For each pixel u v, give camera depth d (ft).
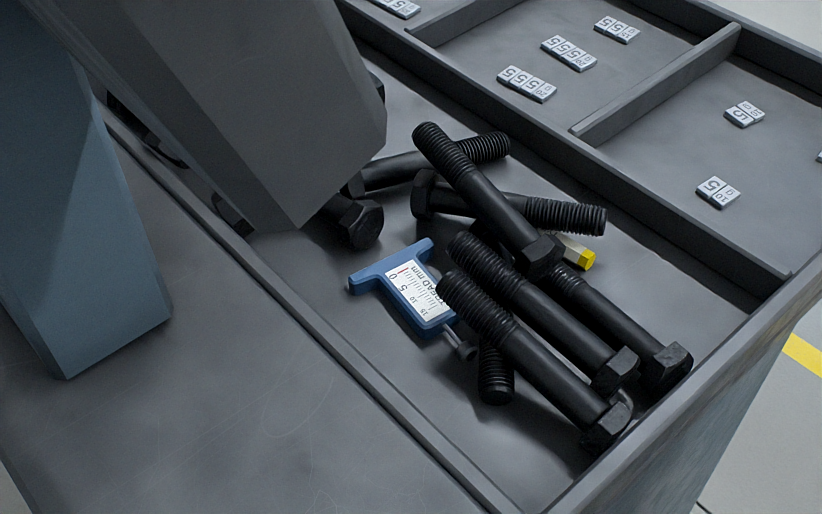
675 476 2.384
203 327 1.440
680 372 1.396
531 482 1.330
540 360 1.356
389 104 2.011
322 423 1.306
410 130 1.942
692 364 1.410
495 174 1.833
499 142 1.822
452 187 1.608
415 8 2.278
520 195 1.641
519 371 1.378
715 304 1.572
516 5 2.308
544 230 1.658
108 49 0.519
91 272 1.255
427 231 1.716
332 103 0.658
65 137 1.092
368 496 1.221
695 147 1.883
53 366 1.323
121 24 0.499
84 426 1.310
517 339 1.373
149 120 0.696
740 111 1.945
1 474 4.311
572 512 1.201
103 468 1.259
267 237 1.713
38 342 1.273
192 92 0.557
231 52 0.560
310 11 0.588
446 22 2.136
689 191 1.785
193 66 0.545
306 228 1.728
